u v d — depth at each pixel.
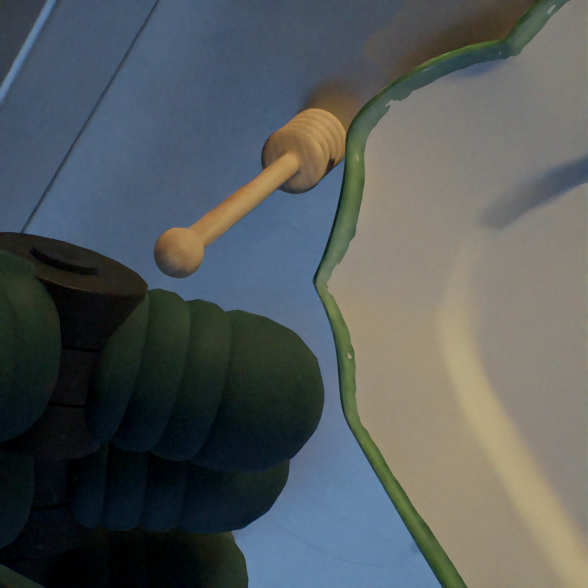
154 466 0.104
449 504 0.404
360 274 0.381
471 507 0.404
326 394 0.424
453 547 0.408
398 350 0.390
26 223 0.441
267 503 0.108
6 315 0.078
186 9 0.388
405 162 0.363
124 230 0.427
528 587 0.409
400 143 0.360
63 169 0.426
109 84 0.408
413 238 0.374
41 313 0.080
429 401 0.395
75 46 0.349
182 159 0.409
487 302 0.386
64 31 0.332
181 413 0.087
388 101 0.354
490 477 0.400
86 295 0.083
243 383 0.087
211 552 0.117
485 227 0.371
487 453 0.398
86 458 0.102
